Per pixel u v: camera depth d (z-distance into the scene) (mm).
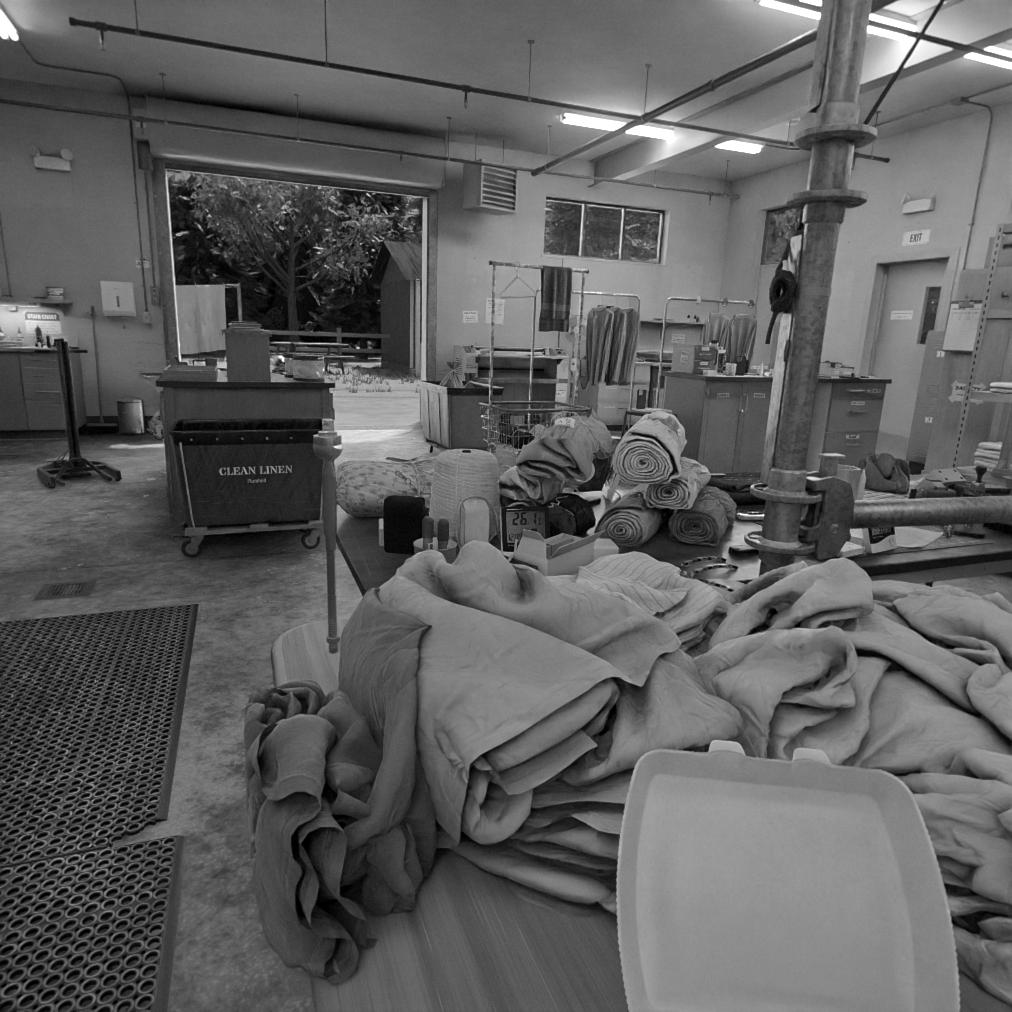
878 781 438
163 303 7335
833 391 5726
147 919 1391
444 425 6270
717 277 9693
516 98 5238
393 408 10615
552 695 535
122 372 7357
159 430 6996
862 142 1055
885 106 6295
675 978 404
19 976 1273
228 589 3158
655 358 9644
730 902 419
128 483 5117
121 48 5628
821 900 416
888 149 7198
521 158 8328
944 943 391
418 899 511
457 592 652
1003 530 1737
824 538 1207
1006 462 2490
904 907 416
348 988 440
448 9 4726
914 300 7182
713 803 448
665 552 1468
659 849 437
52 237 6862
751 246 9148
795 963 403
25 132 6593
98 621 2747
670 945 411
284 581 3283
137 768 1858
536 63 5608
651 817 448
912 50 1101
